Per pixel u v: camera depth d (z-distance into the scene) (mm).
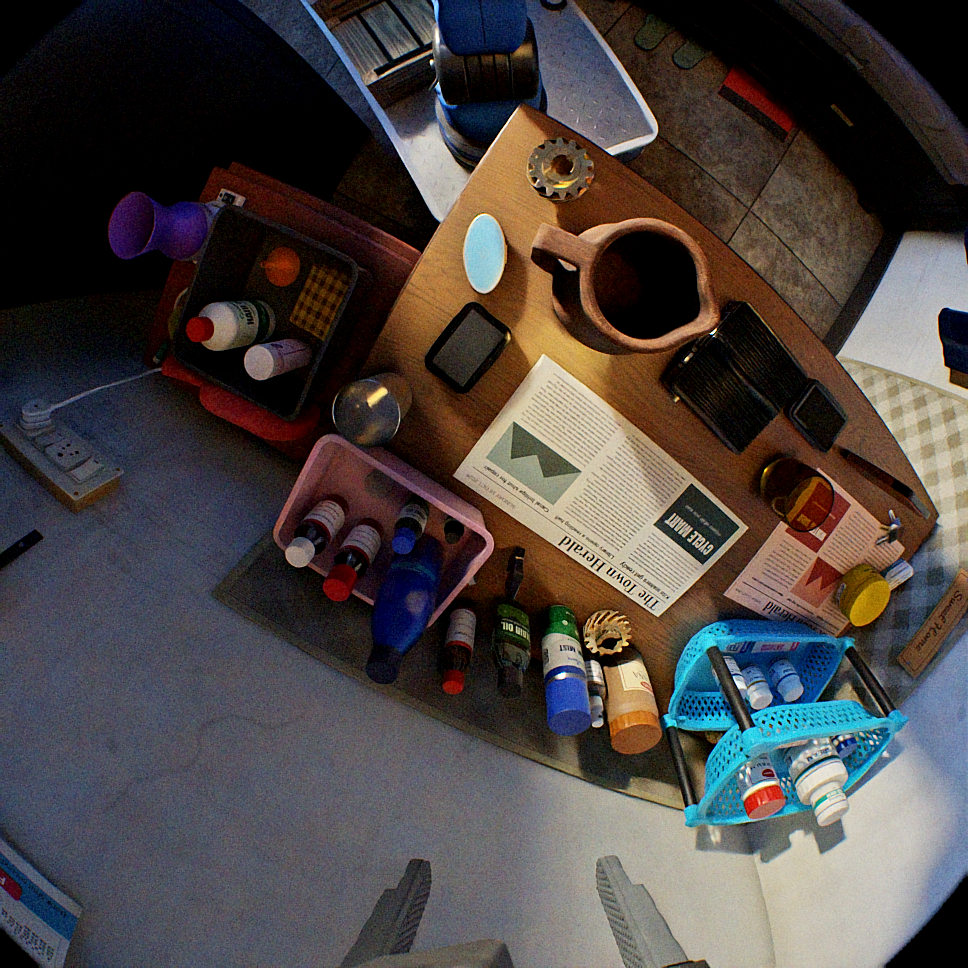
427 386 532
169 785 289
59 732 255
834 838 434
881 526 533
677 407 510
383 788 406
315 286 621
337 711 454
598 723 540
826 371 462
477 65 421
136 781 273
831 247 941
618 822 512
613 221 431
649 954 105
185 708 355
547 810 481
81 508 435
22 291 374
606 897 171
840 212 885
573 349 497
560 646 561
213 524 564
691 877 469
